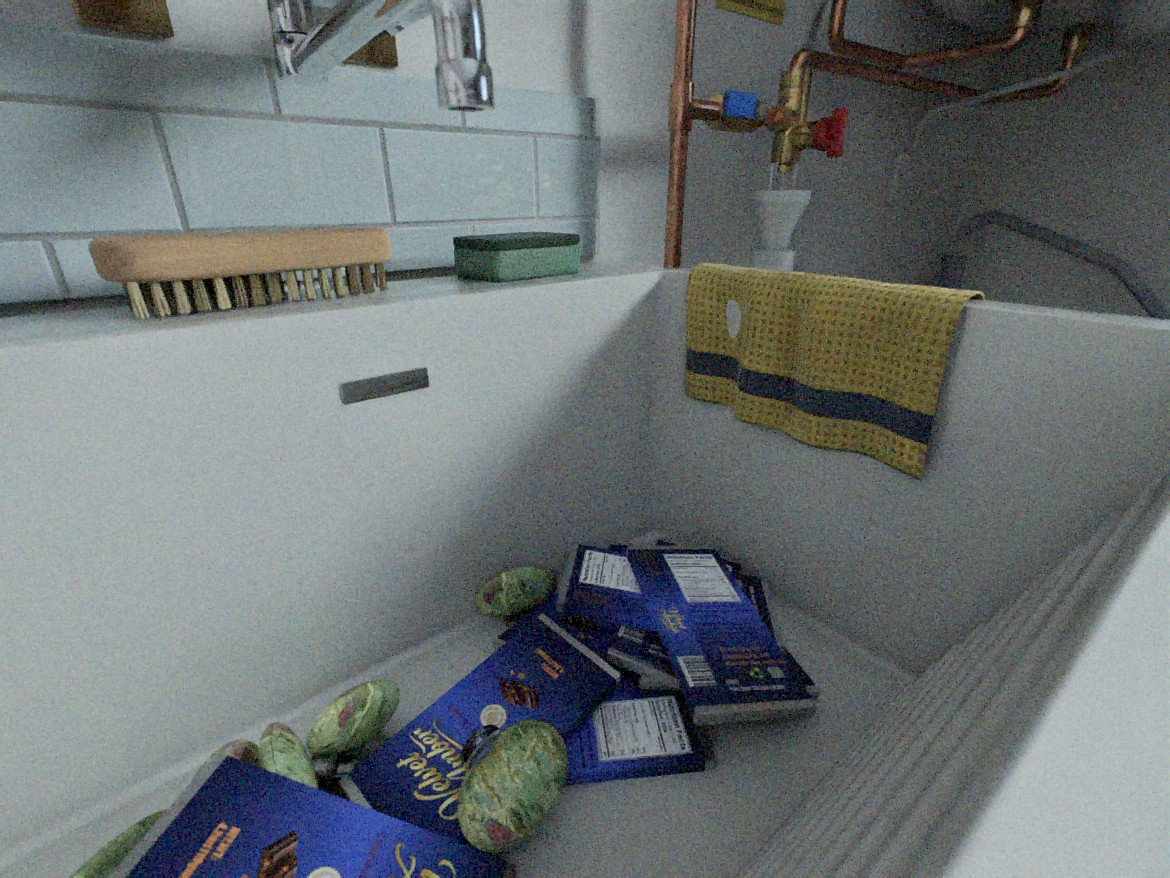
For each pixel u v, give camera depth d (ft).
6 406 0.887
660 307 1.717
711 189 2.389
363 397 1.226
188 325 1.015
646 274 1.650
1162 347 0.940
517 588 1.520
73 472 0.961
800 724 1.299
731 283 1.534
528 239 1.500
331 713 1.104
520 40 1.693
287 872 0.861
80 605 1.022
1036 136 3.587
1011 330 1.089
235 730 1.270
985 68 3.577
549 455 1.617
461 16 0.675
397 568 1.410
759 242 2.701
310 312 1.122
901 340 1.227
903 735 0.730
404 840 0.969
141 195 1.251
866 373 1.314
